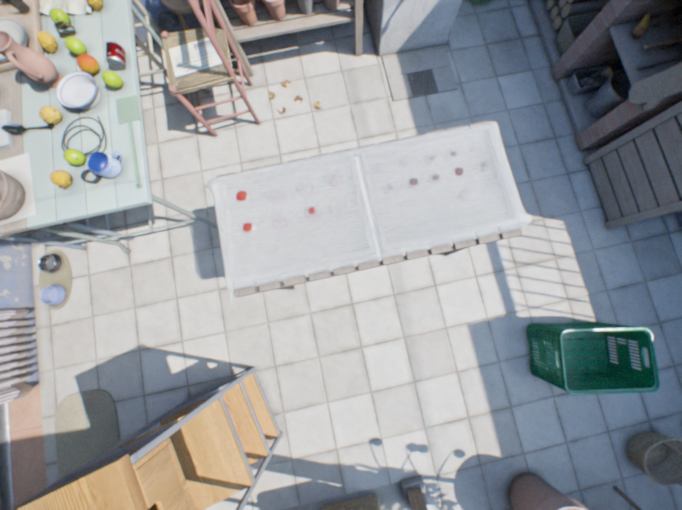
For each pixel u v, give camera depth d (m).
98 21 1.193
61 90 1.100
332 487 1.612
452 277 1.786
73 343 1.717
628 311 1.761
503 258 1.804
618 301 1.769
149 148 1.898
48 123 1.125
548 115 1.947
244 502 1.097
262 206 1.025
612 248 1.817
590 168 1.866
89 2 1.155
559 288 1.779
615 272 1.795
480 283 1.781
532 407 1.679
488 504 1.603
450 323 1.746
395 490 1.612
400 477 1.622
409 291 1.772
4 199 0.997
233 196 1.026
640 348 1.499
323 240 1.008
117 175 1.085
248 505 1.597
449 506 1.601
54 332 1.725
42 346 1.713
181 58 1.495
